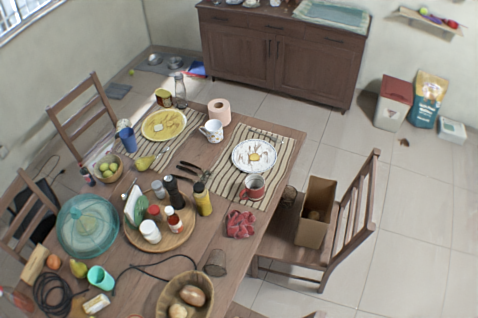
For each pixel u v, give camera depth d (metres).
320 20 2.088
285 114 2.699
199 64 3.235
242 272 1.078
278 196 1.287
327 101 2.589
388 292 1.666
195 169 1.386
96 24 2.561
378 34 2.345
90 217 1.184
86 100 2.813
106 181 1.287
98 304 0.934
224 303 1.001
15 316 1.484
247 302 1.686
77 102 2.701
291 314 1.628
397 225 1.970
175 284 1.045
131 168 1.396
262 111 2.728
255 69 2.650
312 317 0.839
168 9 3.004
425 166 2.294
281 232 1.502
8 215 2.030
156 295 1.014
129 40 3.106
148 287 1.034
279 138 1.491
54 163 2.395
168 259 1.110
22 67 1.941
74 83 2.581
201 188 1.103
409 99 2.269
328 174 2.275
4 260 1.761
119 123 1.873
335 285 1.731
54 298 0.967
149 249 1.098
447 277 1.673
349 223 1.308
